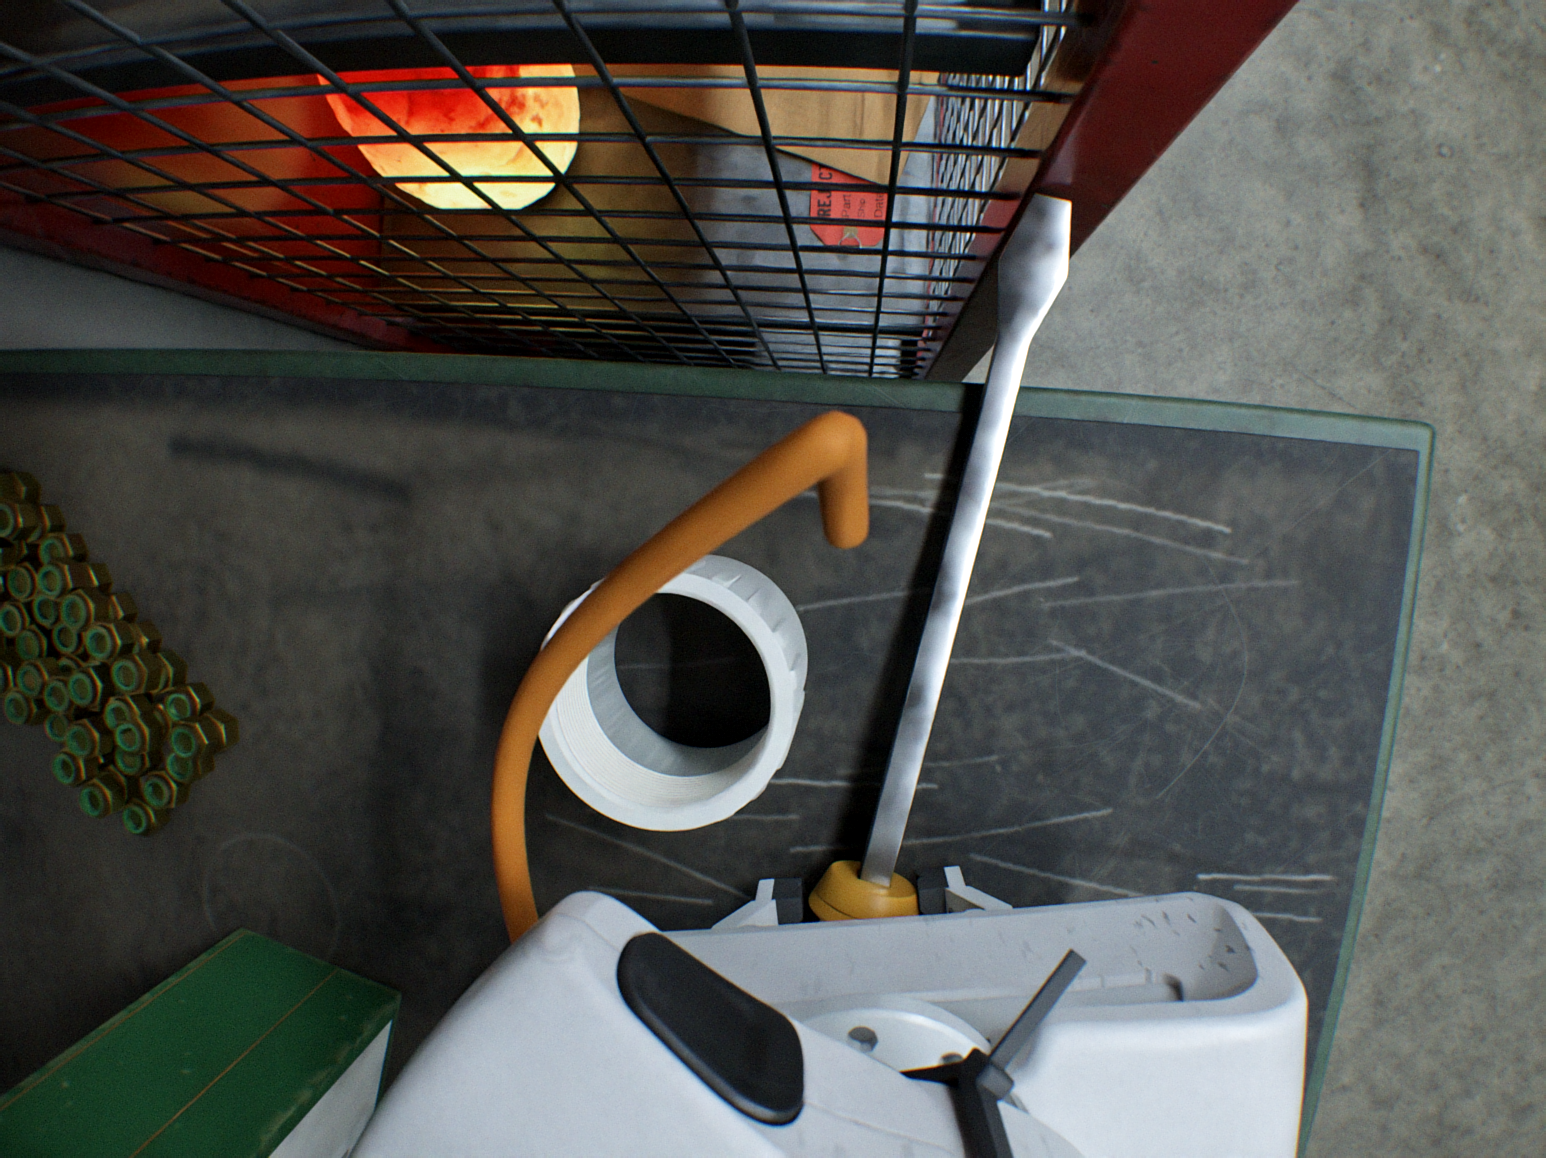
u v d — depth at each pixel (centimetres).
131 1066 23.4
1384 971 121.1
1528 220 107.9
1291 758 27.4
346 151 60.6
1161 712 27.7
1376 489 26.3
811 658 28.5
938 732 28.4
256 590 30.1
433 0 23.4
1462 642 115.1
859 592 28.1
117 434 29.9
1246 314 113.4
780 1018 12.8
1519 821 116.8
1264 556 26.8
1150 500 27.0
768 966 21.6
